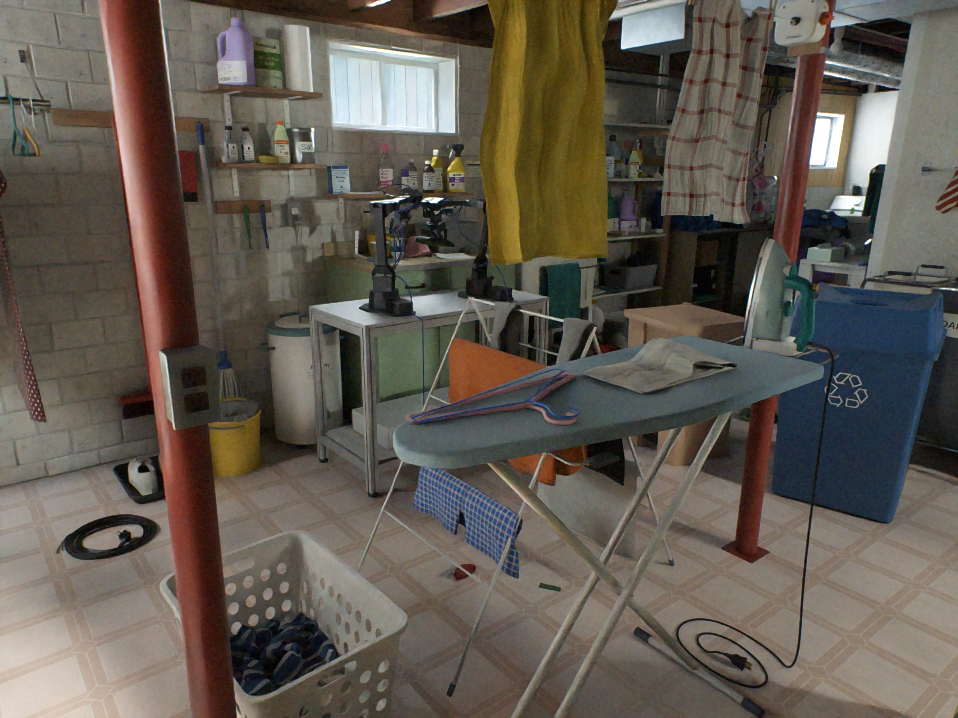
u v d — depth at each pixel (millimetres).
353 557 2378
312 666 1843
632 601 1563
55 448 2983
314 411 3237
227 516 2654
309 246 3498
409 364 3414
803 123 2020
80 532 2512
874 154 6669
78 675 1833
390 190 3567
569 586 2222
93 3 2727
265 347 3151
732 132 1851
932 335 2416
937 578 2303
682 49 3632
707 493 2877
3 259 2321
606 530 2213
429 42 3676
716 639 1983
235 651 1879
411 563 2343
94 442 3073
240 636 1914
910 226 3336
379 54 3658
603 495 2196
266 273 3391
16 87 2635
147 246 980
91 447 3070
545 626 2027
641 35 3517
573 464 1104
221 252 3231
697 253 4958
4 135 2643
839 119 6662
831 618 2086
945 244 3236
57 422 2966
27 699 1754
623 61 4920
